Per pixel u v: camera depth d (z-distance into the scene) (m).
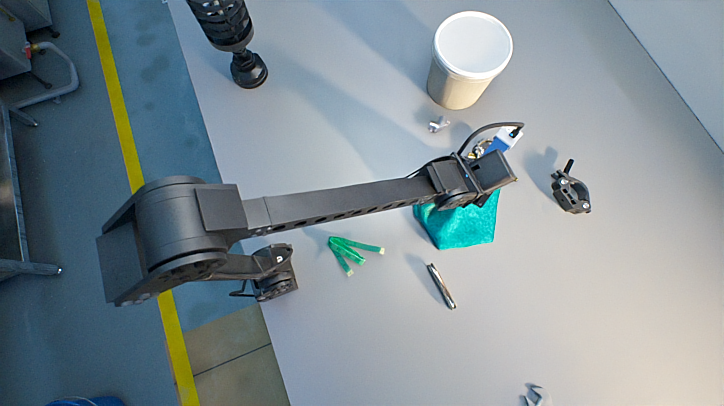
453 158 0.567
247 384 1.468
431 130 0.929
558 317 0.809
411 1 1.069
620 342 0.793
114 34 1.976
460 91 0.870
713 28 0.846
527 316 0.810
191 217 0.294
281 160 0.925
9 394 1.464
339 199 0.408
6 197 1.498
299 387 0.772
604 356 0.785
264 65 0.975
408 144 0.935
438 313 0.814
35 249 1.635
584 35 1.029
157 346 1.512
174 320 1.541
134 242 0.334
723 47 0.841
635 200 0.886
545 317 0.809
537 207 0.883
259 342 1.514
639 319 0.807
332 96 0.978
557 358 0.785
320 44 1.027
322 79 0.994
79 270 1.606
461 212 0.868
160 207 0.289
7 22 1.682
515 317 0.810
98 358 1.501
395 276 0.838
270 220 0.350
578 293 0.824
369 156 0.926
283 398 1.452
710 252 0.848
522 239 0.861
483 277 0.836
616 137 0.936
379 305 0.820
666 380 0.770
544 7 1.059
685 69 0.934
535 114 0.957
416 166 0.917
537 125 0.948
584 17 1.047
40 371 1.488
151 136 1.795
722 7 0.816
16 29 1.727
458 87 0.856
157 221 0.285
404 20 1.049
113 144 1.784
